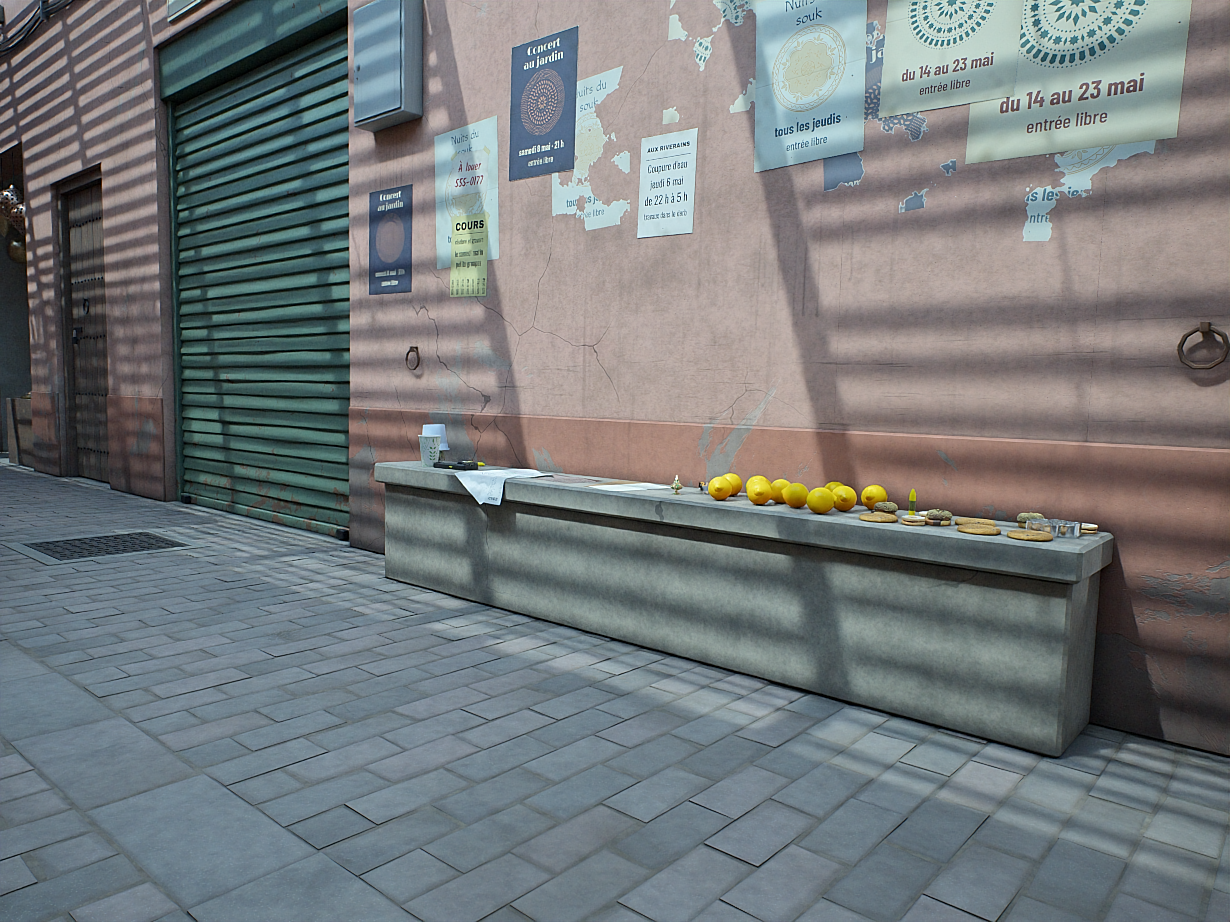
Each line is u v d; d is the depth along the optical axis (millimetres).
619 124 2665
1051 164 1877
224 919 1124
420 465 3060
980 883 1250
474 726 1798
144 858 1265
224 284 4654
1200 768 1668
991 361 1983
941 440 2056
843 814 1448
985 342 1989
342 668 2145
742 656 2156
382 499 3597
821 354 2262
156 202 4930
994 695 1758
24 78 6318
